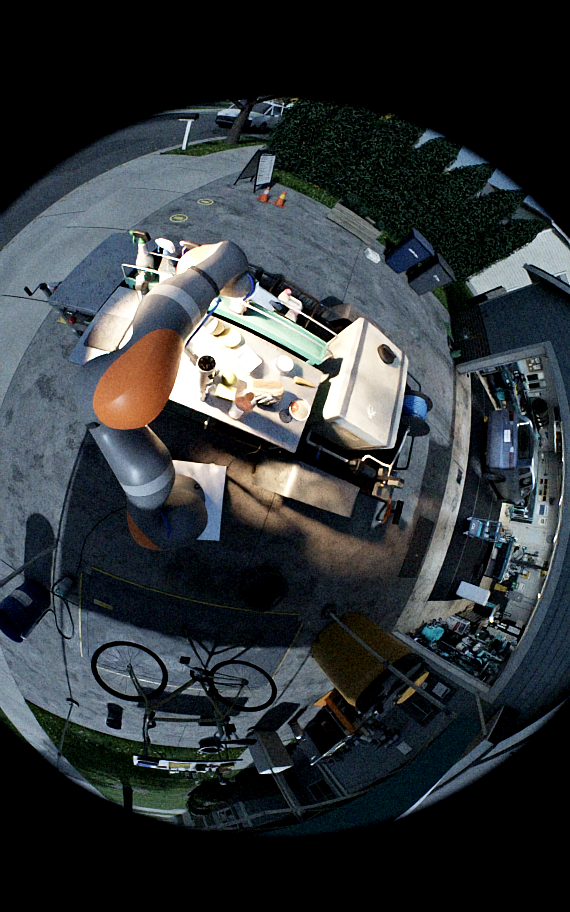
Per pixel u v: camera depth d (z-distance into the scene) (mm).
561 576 827
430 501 2899
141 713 1354
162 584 1618
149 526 479
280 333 961
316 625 2204
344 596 2326
